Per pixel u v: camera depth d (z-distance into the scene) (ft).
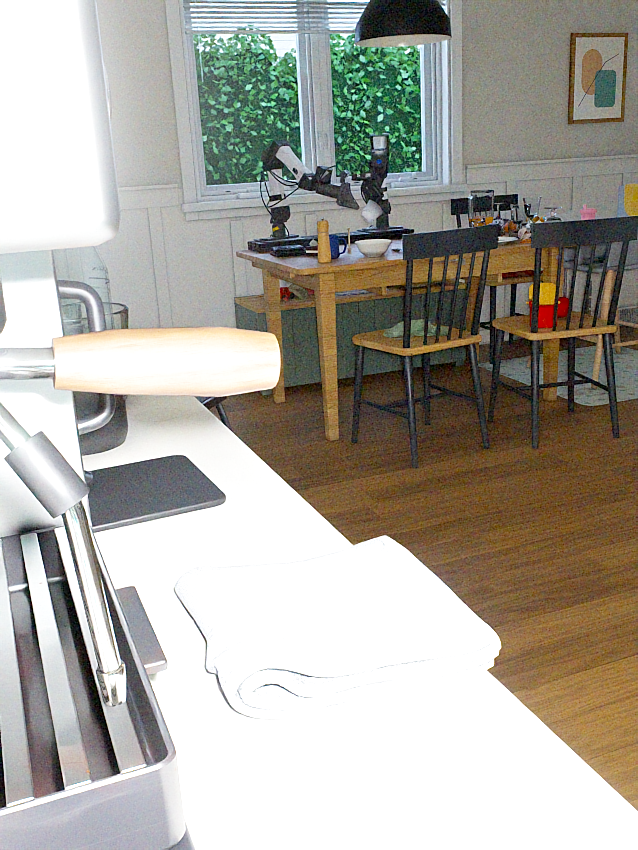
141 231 14.597
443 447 11.736
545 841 1.123
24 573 1.669
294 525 2.123
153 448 2.753
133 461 2.643
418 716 1.384
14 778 0.988
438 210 16.539
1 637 1.288
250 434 12.739
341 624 1.591
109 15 13.570
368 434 12.446
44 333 1.593
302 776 1.265
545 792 1.208
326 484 10.656
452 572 8.283
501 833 1.140
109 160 0.794
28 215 0.774
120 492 2.344
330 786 1.242
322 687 1.396
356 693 1.403
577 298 18.263
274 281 13.675
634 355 16.067
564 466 10.813
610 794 1.197
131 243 14.587
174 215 14.731
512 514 9.501
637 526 9.041
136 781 0.989
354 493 10.328
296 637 1.553
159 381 1.233
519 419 12.743
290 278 12.795
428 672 1.441
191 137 14.506
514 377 15.018
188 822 1.189
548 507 9.630
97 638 0.963
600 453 11.190
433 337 11.263
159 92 14.136
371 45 12.897
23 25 0.734
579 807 1.177
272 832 1.163
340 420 13.167
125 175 14.273
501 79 16.324
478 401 11.443
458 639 1.489
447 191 16.347
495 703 1.406
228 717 1.408
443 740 1.325
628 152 17.797
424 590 1.655
